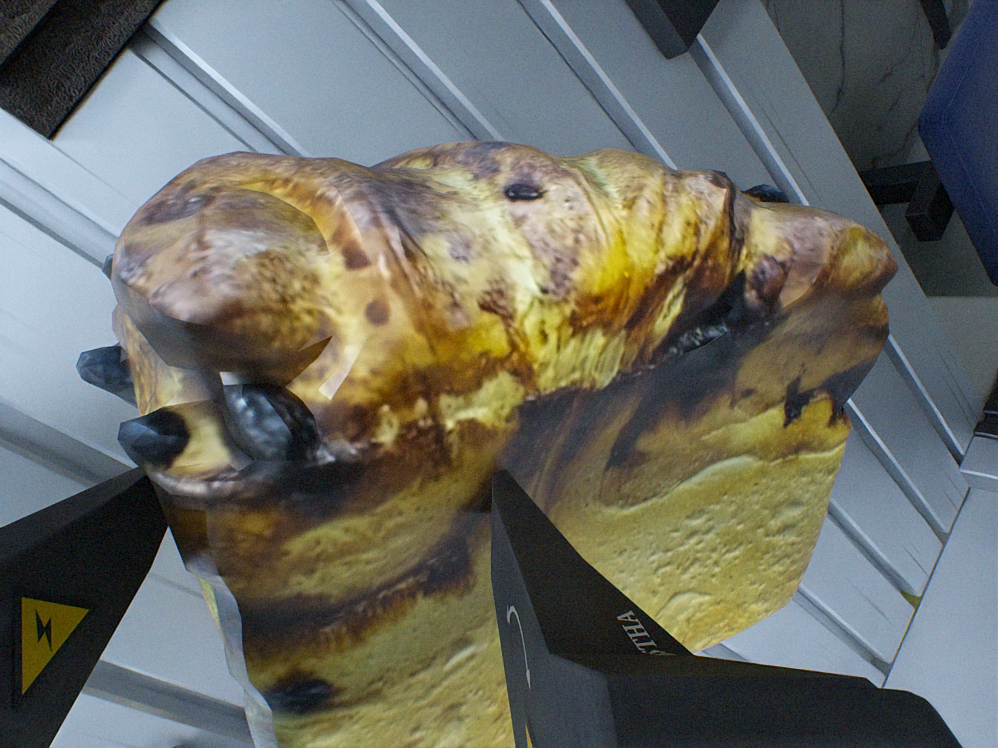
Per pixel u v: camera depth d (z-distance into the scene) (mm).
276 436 91
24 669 89
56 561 94
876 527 387
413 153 147
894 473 404
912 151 1688
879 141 1611
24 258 155
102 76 158
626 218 121
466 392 105
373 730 122
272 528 94
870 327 170
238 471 92
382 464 101
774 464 176
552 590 82
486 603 135
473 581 130
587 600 80
